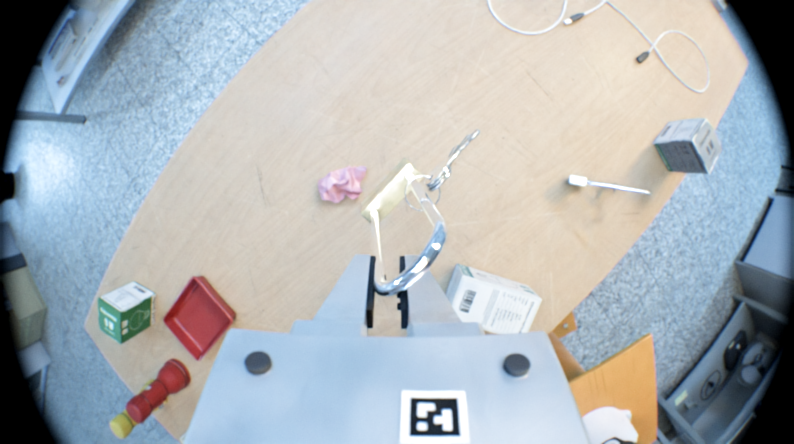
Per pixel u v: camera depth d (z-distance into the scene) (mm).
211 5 1302
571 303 546
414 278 109
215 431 55
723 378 1360
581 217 525
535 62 493
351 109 515
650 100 489
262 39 1328
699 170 410
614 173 512
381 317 559
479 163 520
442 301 115
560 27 481
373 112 515
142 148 1412
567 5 473
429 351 78
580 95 497
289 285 557
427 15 489
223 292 564
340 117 517
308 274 553
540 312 550
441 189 528
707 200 1349
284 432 57
